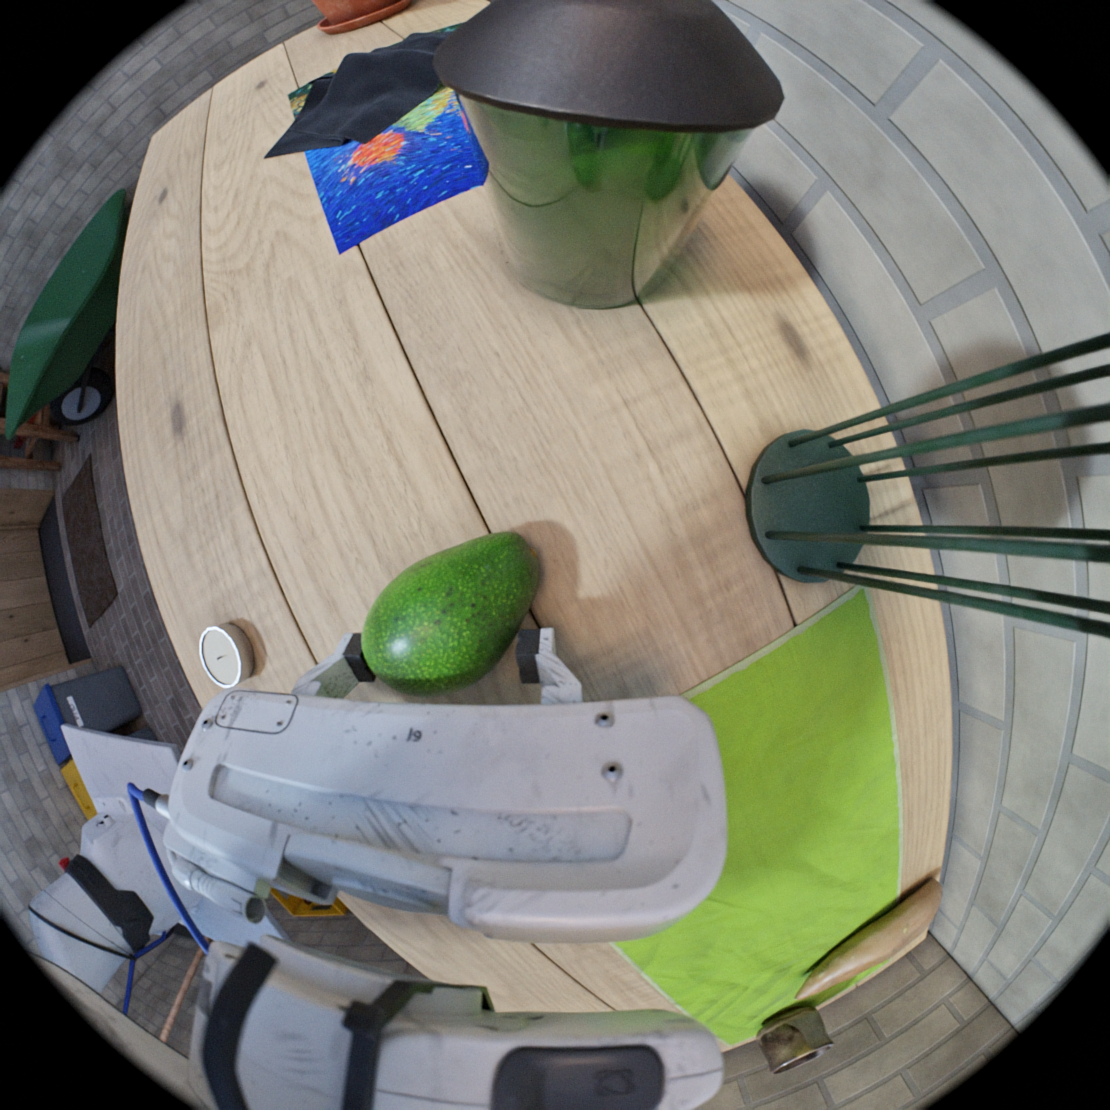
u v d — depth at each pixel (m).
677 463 0.204
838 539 0.136
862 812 0.218
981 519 0.168
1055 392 0.084
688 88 0.057
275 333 0.196
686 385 0.202
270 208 0.189
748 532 0.206
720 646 0.209
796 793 0.215
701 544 0.206
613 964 0.225
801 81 0.096
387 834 0.094
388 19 0.167
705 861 0.076
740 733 0.212
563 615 0.207
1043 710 0.129
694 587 0.207
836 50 0.060
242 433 0.200
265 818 0.090
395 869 0.075
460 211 0.194
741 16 0.076
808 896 0.223
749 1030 0.242
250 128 0.179
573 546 0.206
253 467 0.201
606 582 0.207
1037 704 0.135
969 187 0.067
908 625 0.211
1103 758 0.065
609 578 0.207
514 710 0.129
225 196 0.186
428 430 0.202
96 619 1.053
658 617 0.208
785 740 0.213
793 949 0.228
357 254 0.194
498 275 0.197
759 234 0.196
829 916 0.226
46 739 0.619
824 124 0.112
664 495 0.205
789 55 0.084
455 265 0.196
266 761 0.109
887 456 0.103
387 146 0.188
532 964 0.224
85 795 0.629
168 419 0.198
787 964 0.230
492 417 0.202
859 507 0.198
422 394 0.202
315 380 0.199
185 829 0.079
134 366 0.194
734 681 0.210
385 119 0.182
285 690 0.208
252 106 0.175
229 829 0.084
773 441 0.200
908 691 0.214
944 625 0.232
